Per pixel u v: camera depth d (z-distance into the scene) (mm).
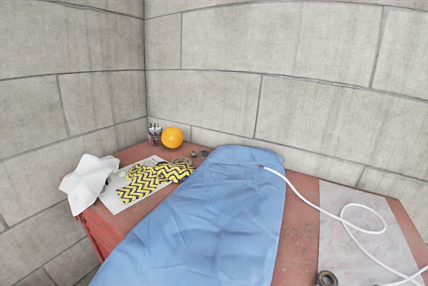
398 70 327
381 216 343
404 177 382
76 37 456
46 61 405
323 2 363
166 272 218
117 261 232
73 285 603
